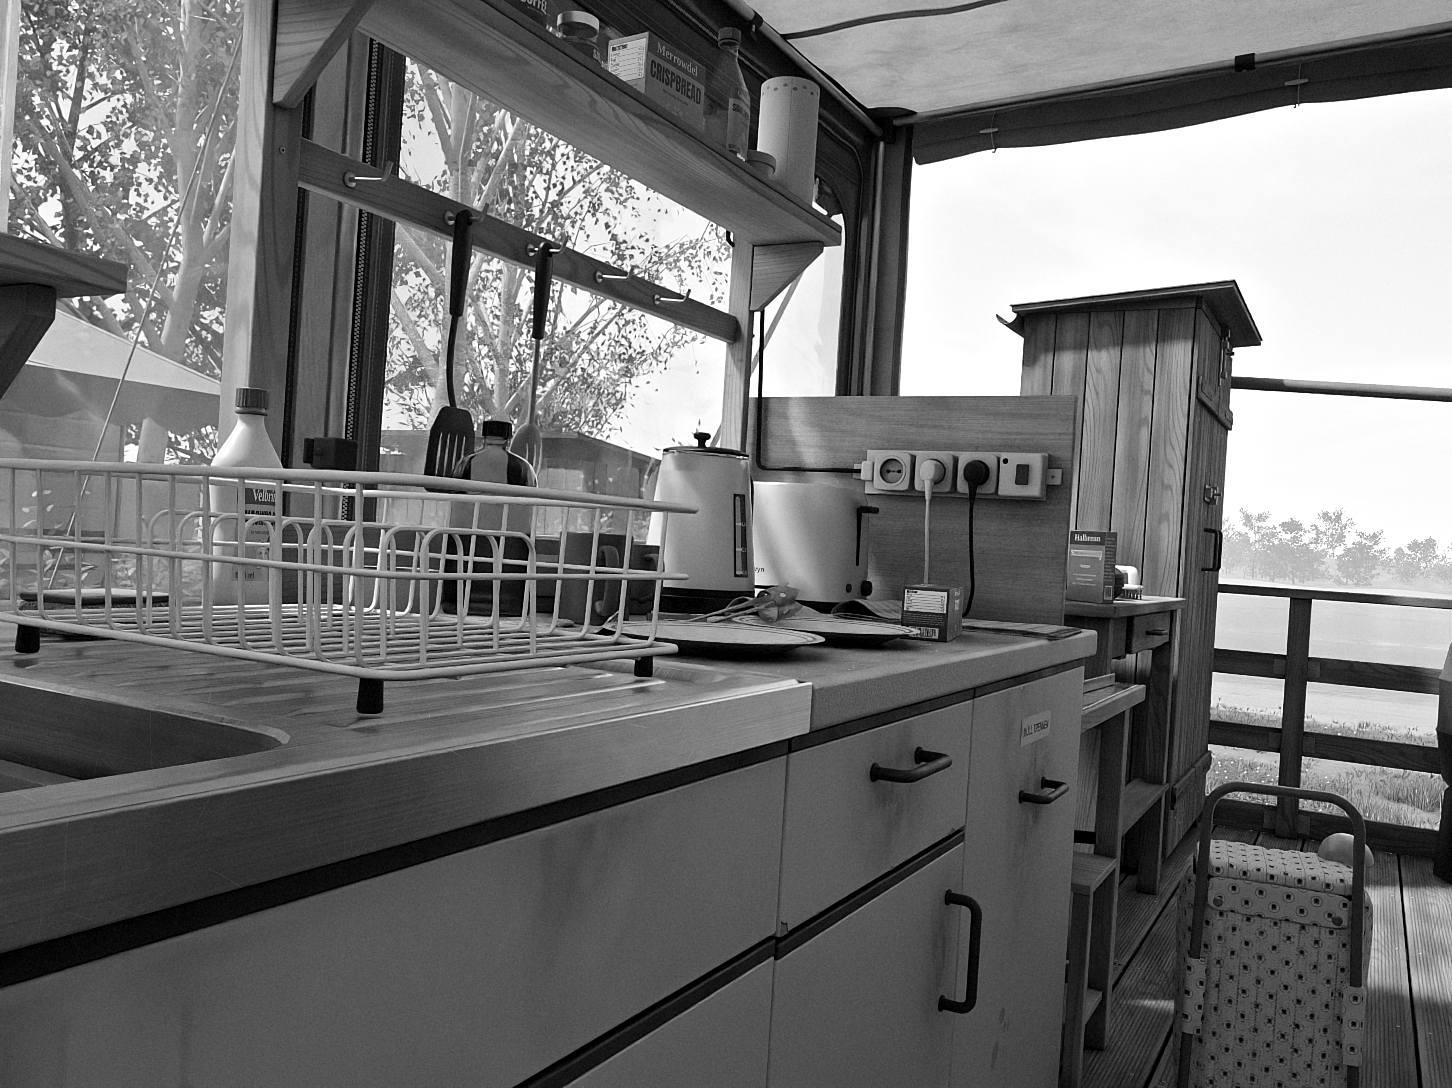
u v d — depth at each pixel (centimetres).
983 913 132.2
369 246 136.8
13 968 36.4
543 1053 60.9
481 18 115.3
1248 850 189.2
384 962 50.4
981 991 133.3
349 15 106.9
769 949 83.8
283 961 45.7
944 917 119.6
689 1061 74.5
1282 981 177.6
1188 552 355.1
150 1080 40.8
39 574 73.1
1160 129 230.7
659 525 153.8
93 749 58.3
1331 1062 176.0
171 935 41.2
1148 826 336.7
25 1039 36.9
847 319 259.5
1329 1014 175.9
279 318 113.5
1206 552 393.1
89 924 36.9
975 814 127.2
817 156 241.5
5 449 578.3
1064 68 230.4
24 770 57.0
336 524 70.1
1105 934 226.3
